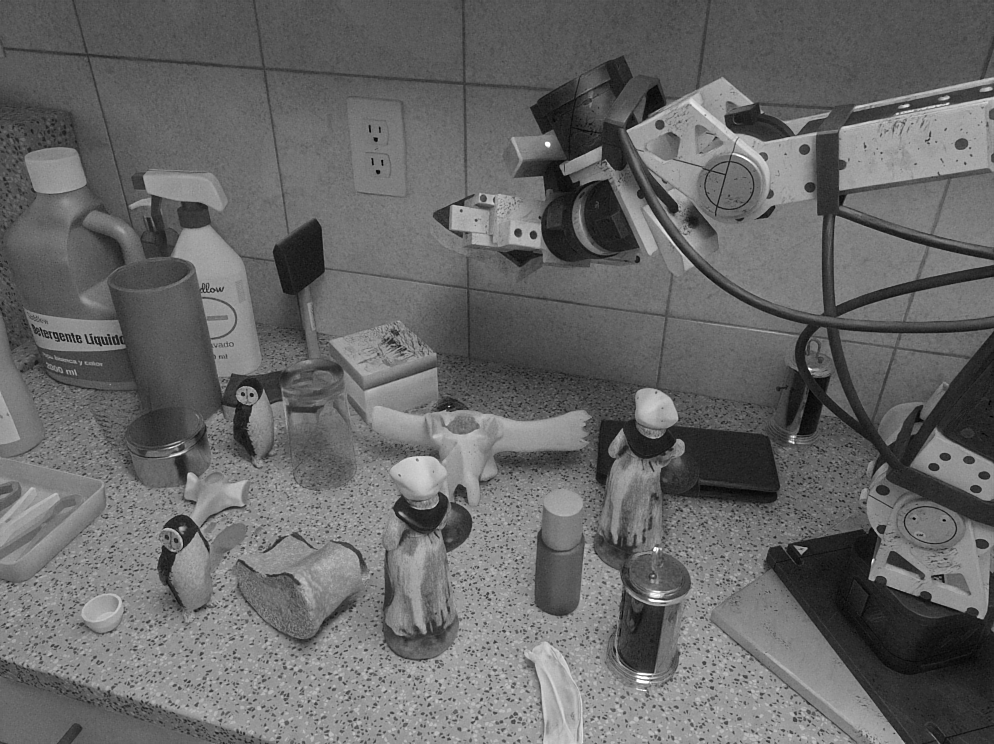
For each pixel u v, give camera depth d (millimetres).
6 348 835
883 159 466
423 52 870
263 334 1109
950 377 878
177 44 956
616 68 547
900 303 853
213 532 775
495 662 647
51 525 764
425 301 1036
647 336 964
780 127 533
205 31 936
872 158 469
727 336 933
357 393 925
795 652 638
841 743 588
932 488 537
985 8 702
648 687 622
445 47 860
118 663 647
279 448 888
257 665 645
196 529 652
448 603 642
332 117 943
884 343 881
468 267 991
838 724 596
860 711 594
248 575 681
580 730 574
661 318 947
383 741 588
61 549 753
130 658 651
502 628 676
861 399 923
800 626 660
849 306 520
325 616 647
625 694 622
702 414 944
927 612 578
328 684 629
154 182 892
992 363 506
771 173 506
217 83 966
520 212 662
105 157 1074
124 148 1057
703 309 925
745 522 787
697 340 947
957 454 524
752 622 664
